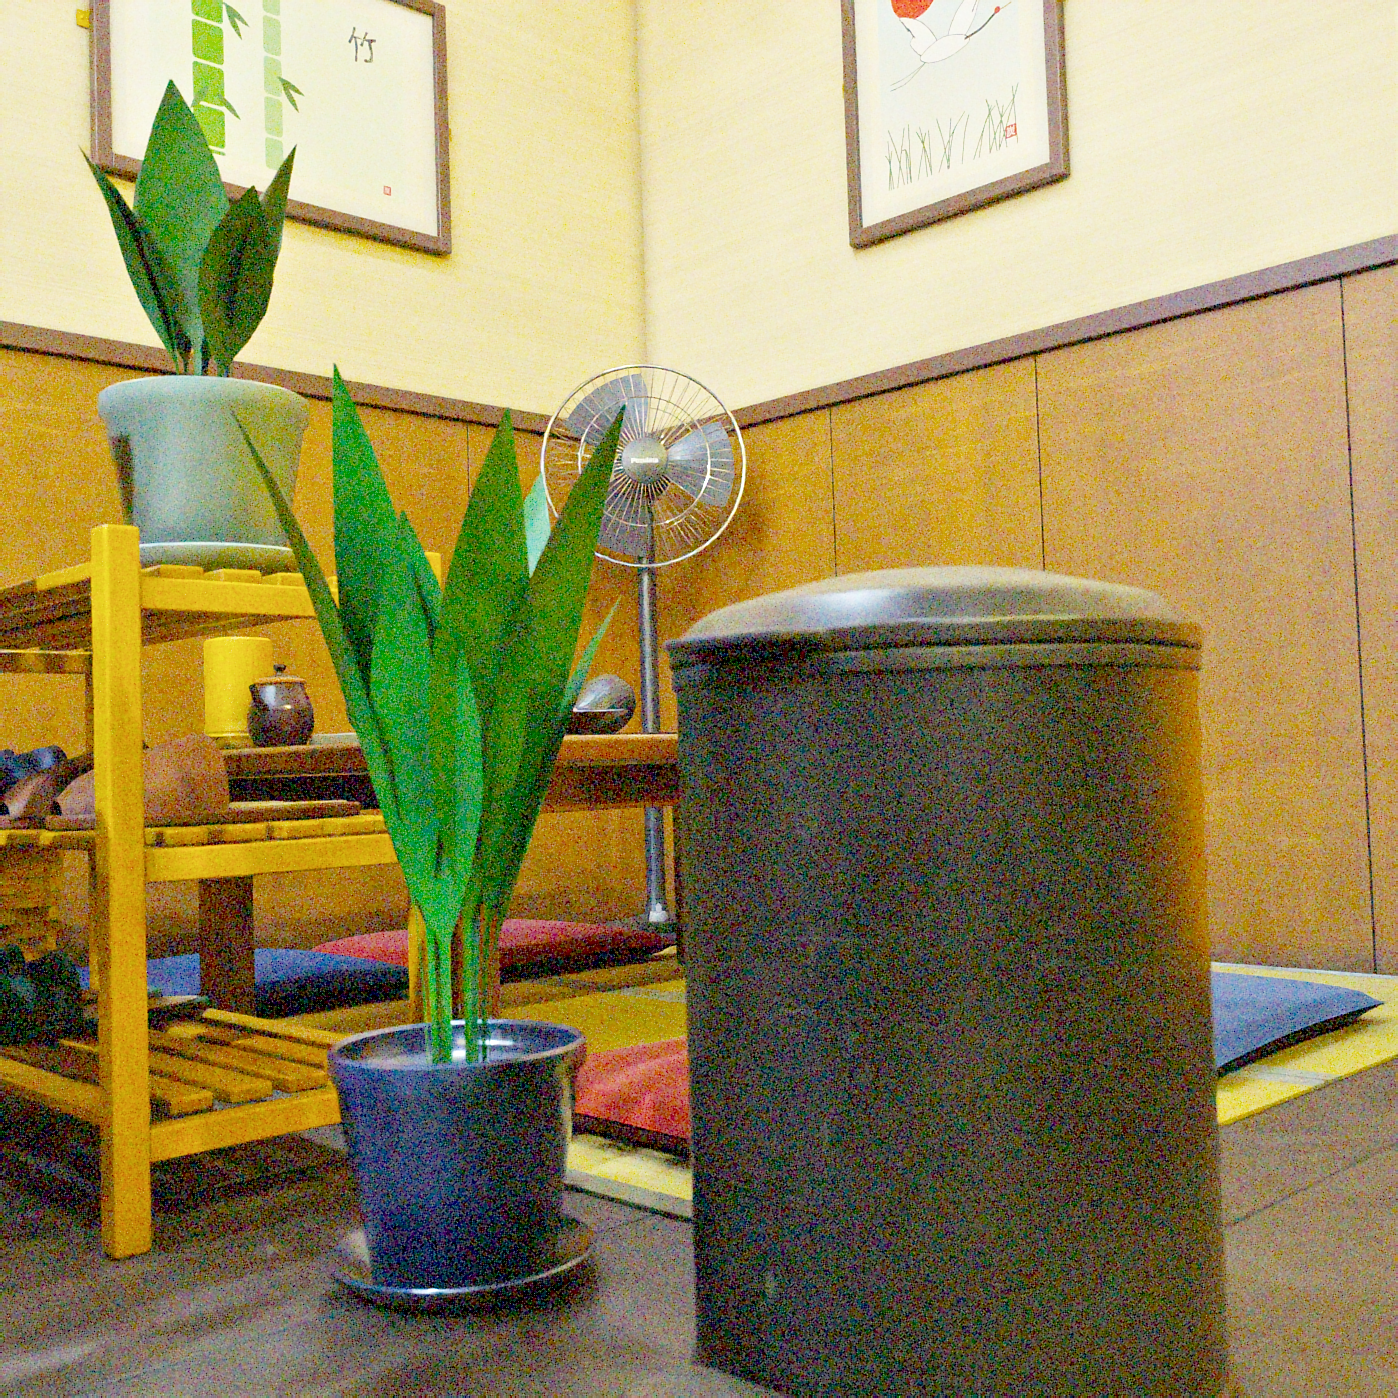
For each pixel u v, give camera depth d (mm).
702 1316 688
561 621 903
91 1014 1320
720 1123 663
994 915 603
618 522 2641
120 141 2244
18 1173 1190
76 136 2212
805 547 2676
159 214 1124
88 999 1413
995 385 2390
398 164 2582
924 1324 600
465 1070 837
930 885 605
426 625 867
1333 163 2008
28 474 2139
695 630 692
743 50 2793
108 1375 778
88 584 1036
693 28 2889
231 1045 1233
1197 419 2145
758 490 2759
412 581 860
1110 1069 611
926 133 2474
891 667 610
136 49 2269
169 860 1003
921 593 621
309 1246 981
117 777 979
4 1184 1158
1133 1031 617
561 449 2670
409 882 889
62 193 2193
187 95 2321
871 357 2571
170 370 2281
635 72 2997
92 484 2202
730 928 656
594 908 2814
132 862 983
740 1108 650
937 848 605
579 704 1788
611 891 2844
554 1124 877
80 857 2162
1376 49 1969
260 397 1111
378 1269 872
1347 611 1991
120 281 2247
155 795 1072
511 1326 829
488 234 2724
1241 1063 1398
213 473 1100
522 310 2769
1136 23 2217
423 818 888
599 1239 976
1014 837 605
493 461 835
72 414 2187
